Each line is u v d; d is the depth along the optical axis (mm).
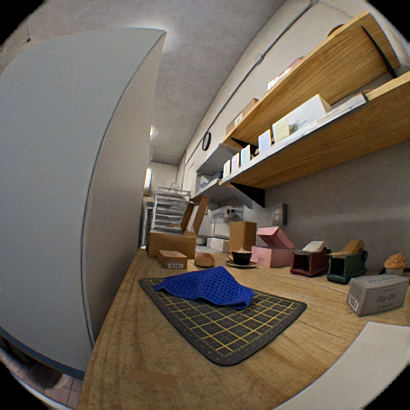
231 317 194
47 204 154
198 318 187
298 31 572
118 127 247
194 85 2244
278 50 853
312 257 401
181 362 97
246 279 413
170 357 102
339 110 260
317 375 53
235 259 600
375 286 118
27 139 140
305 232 676
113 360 76
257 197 1006
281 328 151
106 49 206
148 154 1085
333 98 476
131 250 783
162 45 318
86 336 139
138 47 236
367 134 286
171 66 1824
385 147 289
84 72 187
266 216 987
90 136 189
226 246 1066
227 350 117
